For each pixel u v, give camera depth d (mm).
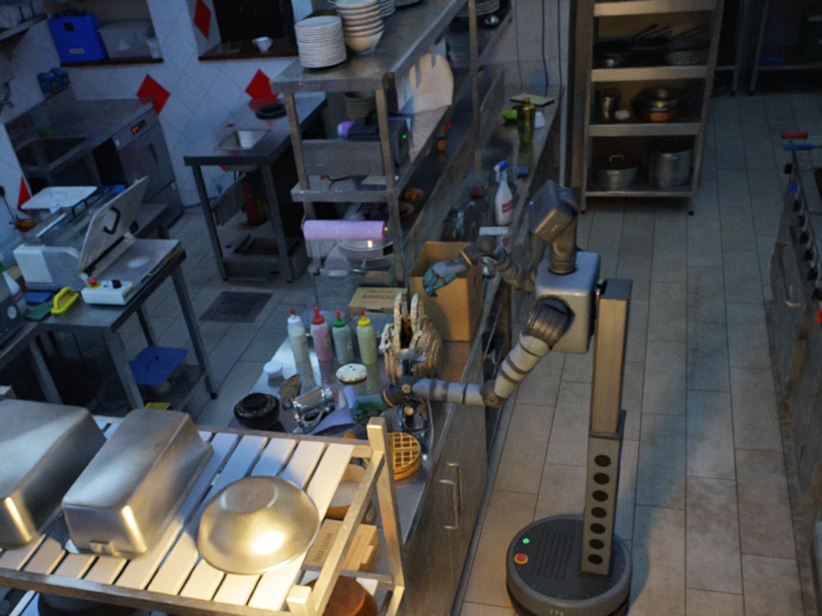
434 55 3245
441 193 3827
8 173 4228
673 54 4841
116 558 1432
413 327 2514
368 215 3270
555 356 4320
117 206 3493
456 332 2897
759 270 4759
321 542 2137
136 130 5685
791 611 2923
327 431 2599
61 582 1405
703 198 5571
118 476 1451
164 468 1492
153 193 5940
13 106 5055
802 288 3261
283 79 2775
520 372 2226
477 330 2960
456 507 2588
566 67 4996
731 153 6102
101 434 1661
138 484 1427
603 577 2851
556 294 2167
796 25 7065
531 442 3803
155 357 4155
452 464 2585
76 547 1462
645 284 4783
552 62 5000
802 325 3318
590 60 4963
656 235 5236
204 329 4964
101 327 3378
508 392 2289
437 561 2605
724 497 3392
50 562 1446
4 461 1524
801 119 6458
